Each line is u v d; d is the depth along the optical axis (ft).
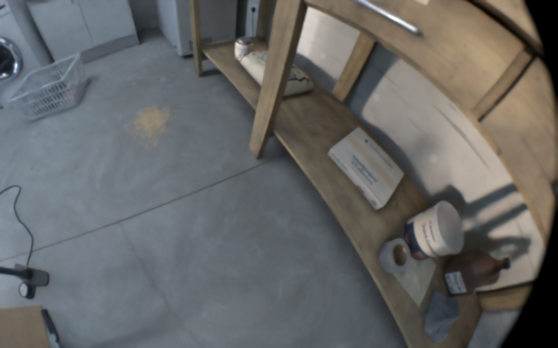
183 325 1.734
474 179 1.137
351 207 1.847
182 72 4.640
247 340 1.625
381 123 2.462
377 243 1.576
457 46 0.382
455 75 0.445
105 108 3.896
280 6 1.339
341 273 2.023
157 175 2.932
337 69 2.912
